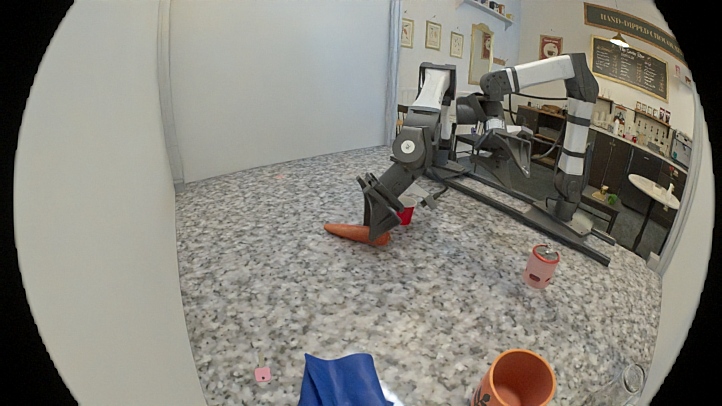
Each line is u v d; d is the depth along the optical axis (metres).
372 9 1.029
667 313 0.269
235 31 0.776
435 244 0.614
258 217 0.694
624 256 0.533
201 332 0.359
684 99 1.594
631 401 0.175
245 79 0.873
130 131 0.293
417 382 0.315
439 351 0.361
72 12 0.055
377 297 0.465
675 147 1.938
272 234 0.627
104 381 0.071
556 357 0.320
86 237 0.118
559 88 3.717
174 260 0.471
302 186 0.880
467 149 4.178
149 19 0.416
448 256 0.573
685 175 1.708
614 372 0.252
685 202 0.339
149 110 0.477
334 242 0.611
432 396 0.294
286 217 0.701
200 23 0.691
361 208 0.759
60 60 0.067
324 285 0.487
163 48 0.633
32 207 0.052
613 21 2.347
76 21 0.071
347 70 1.093
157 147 0.555
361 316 0.425
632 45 2.239
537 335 0.367
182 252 0.535
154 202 0.409
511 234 0.653
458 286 0.489
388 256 0.572
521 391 0.266
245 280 0.482
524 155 0.531
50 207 0.073
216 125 0.877
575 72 0.476
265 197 0.800
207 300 0.423
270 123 0.998
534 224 0.681
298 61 0.959
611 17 2.342
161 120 0.699
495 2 3.131
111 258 0.157
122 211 0.215
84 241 0.113
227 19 0.739
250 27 0.799
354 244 0.607
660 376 0.137
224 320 0.390
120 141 0.239
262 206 0.749
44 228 0.063
